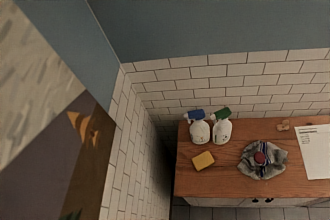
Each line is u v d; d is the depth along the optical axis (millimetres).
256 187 922
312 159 911
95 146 579
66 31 515
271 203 1341
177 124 1294
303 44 660
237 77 856
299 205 1343
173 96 1029
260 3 555
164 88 977
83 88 531
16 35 328
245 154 966
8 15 311
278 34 640
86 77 609
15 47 326
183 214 1737
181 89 972
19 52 335
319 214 1469
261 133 1042
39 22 423
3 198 295
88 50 620
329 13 548
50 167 403
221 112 840
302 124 1007
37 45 376
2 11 300
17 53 331
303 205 1337
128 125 914
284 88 881
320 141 940
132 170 938
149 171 1189
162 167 1499
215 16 616
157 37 715
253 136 1045
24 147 343
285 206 1430
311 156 918
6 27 308
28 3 391
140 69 872
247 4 564
